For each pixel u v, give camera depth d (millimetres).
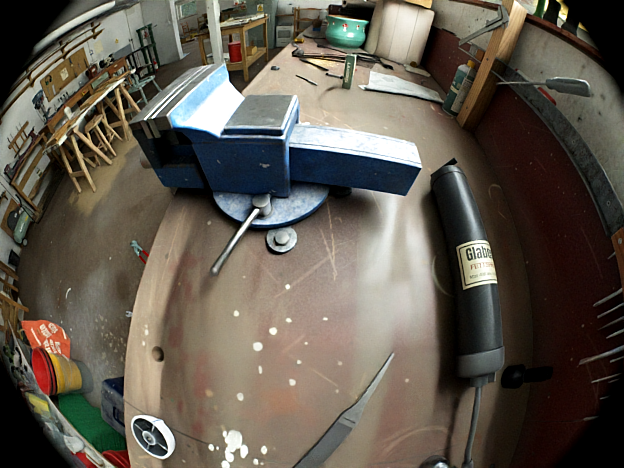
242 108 195
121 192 1344
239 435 145
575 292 127
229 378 177
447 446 132
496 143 336
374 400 173
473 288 184
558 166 170
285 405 168
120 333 857
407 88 488
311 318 214
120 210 1260
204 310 208
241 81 2225
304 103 399
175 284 218
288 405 169
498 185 335
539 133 201
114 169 1479
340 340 204
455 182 243
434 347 200
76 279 942
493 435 124
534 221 238
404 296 228
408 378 184
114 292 970
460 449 125
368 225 268
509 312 215
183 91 155
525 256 255
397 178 233
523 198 267
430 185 310
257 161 210
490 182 335
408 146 228
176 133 201
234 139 187
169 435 120
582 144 104
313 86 444
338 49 652
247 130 182
